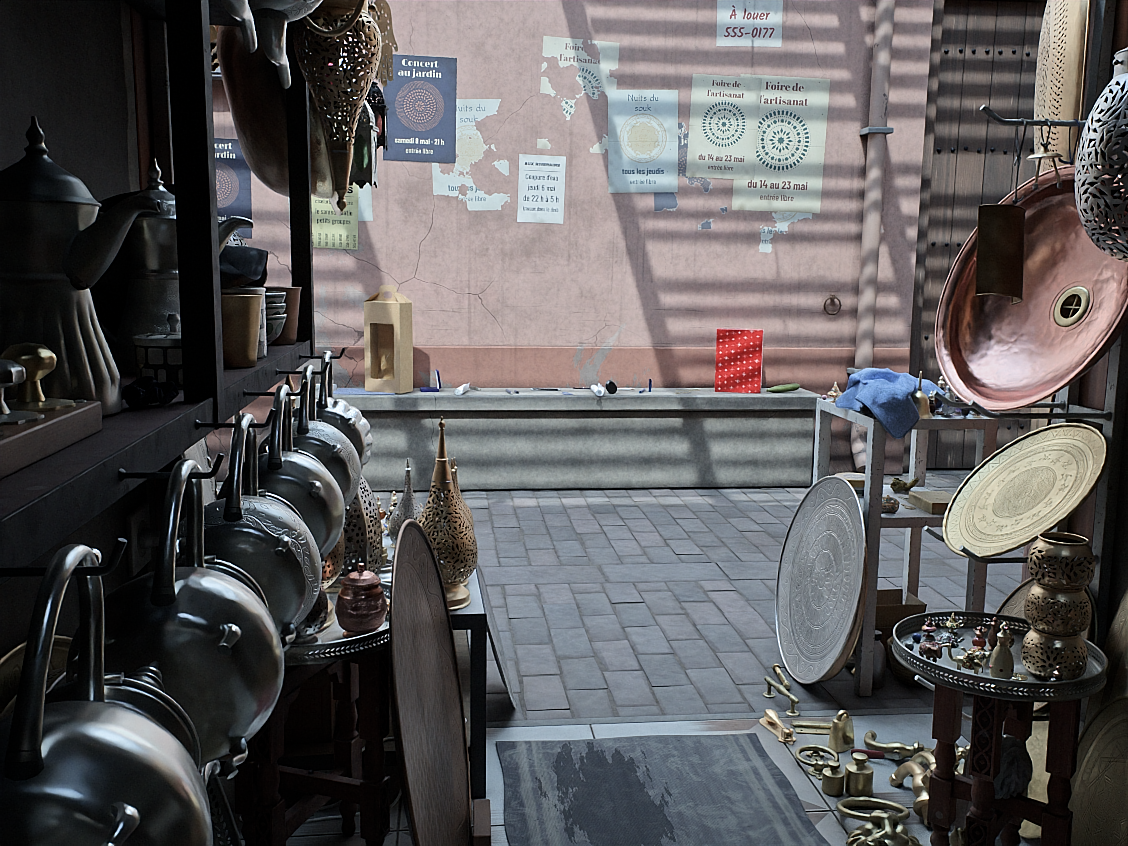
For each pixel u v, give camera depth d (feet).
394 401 14.801
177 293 3.740
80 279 2.664
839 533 8.309
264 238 15.228
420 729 5.174
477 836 5.767
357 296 15.495
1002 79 16.407
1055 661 5.192
